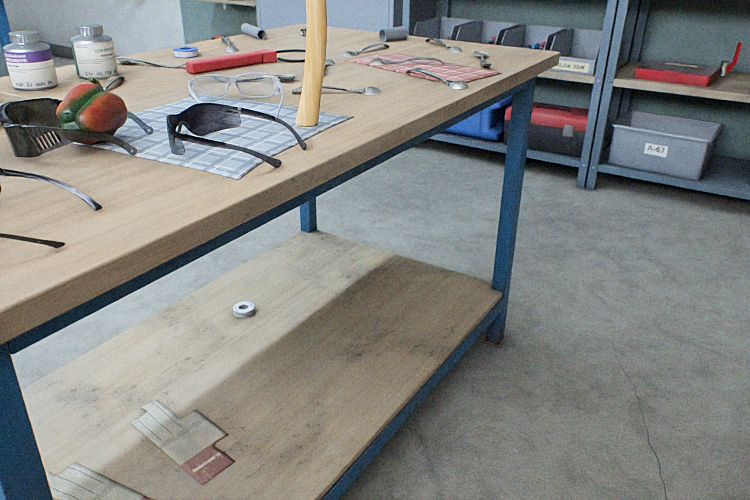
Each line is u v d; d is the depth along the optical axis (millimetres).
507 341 1876
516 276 2219
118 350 1523
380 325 1625
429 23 3276
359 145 883
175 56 1416
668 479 1423
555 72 2835
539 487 1397
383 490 1385
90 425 1300
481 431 1546
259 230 2527
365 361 1492
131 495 1142
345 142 892
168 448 1242
